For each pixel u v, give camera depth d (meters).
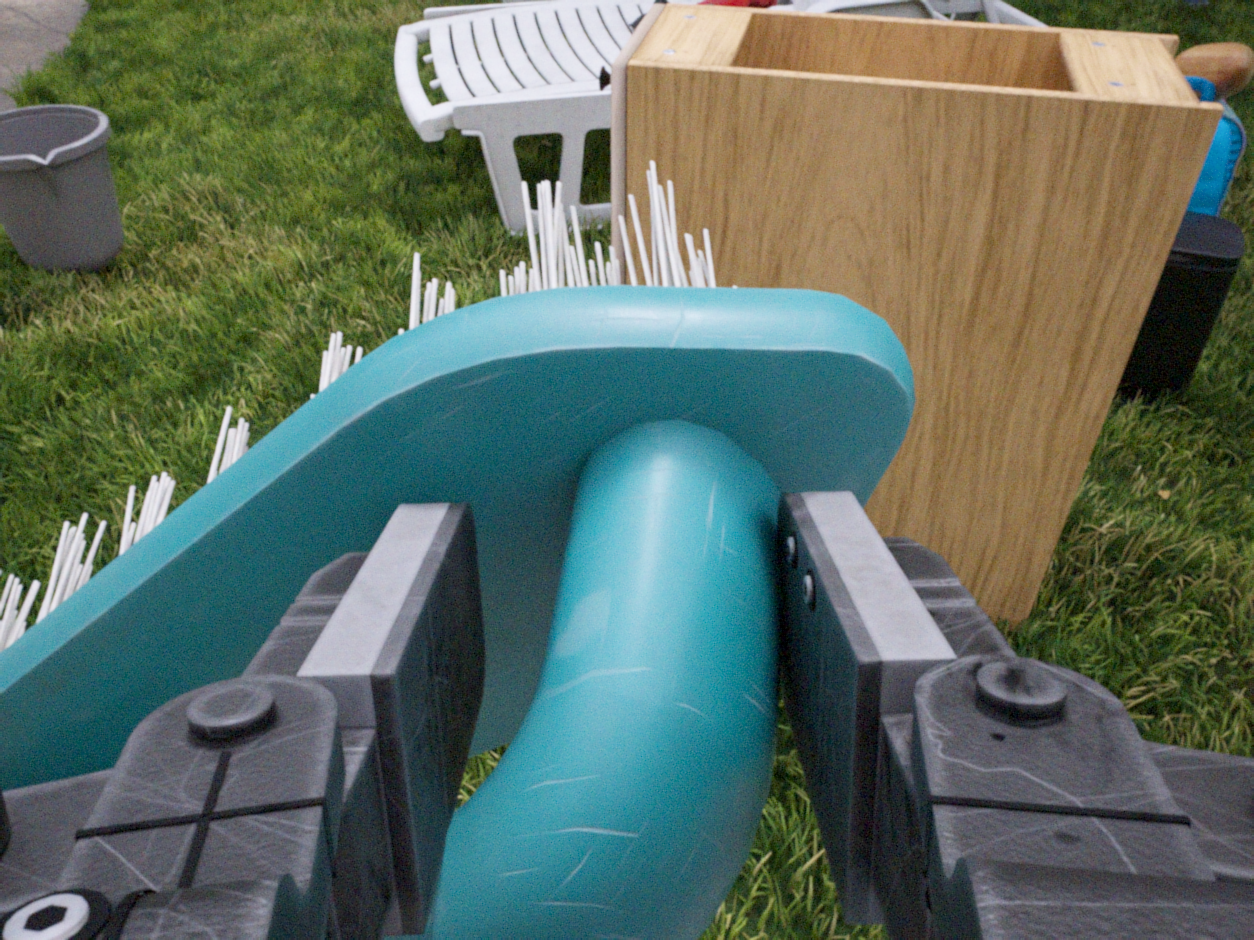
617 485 0.096
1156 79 0.987
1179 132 0.945
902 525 1.314
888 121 0.997
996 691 0.059
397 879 0.074
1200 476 1.644
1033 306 1.085
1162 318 1.681
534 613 0.122
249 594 0.117
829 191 1.055
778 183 1.062
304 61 3.028
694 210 1.102
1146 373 1.747
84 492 1.563
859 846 0.072
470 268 2.176
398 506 0.099
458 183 2.440
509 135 2.135
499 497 0.107
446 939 0.081
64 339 1.947
